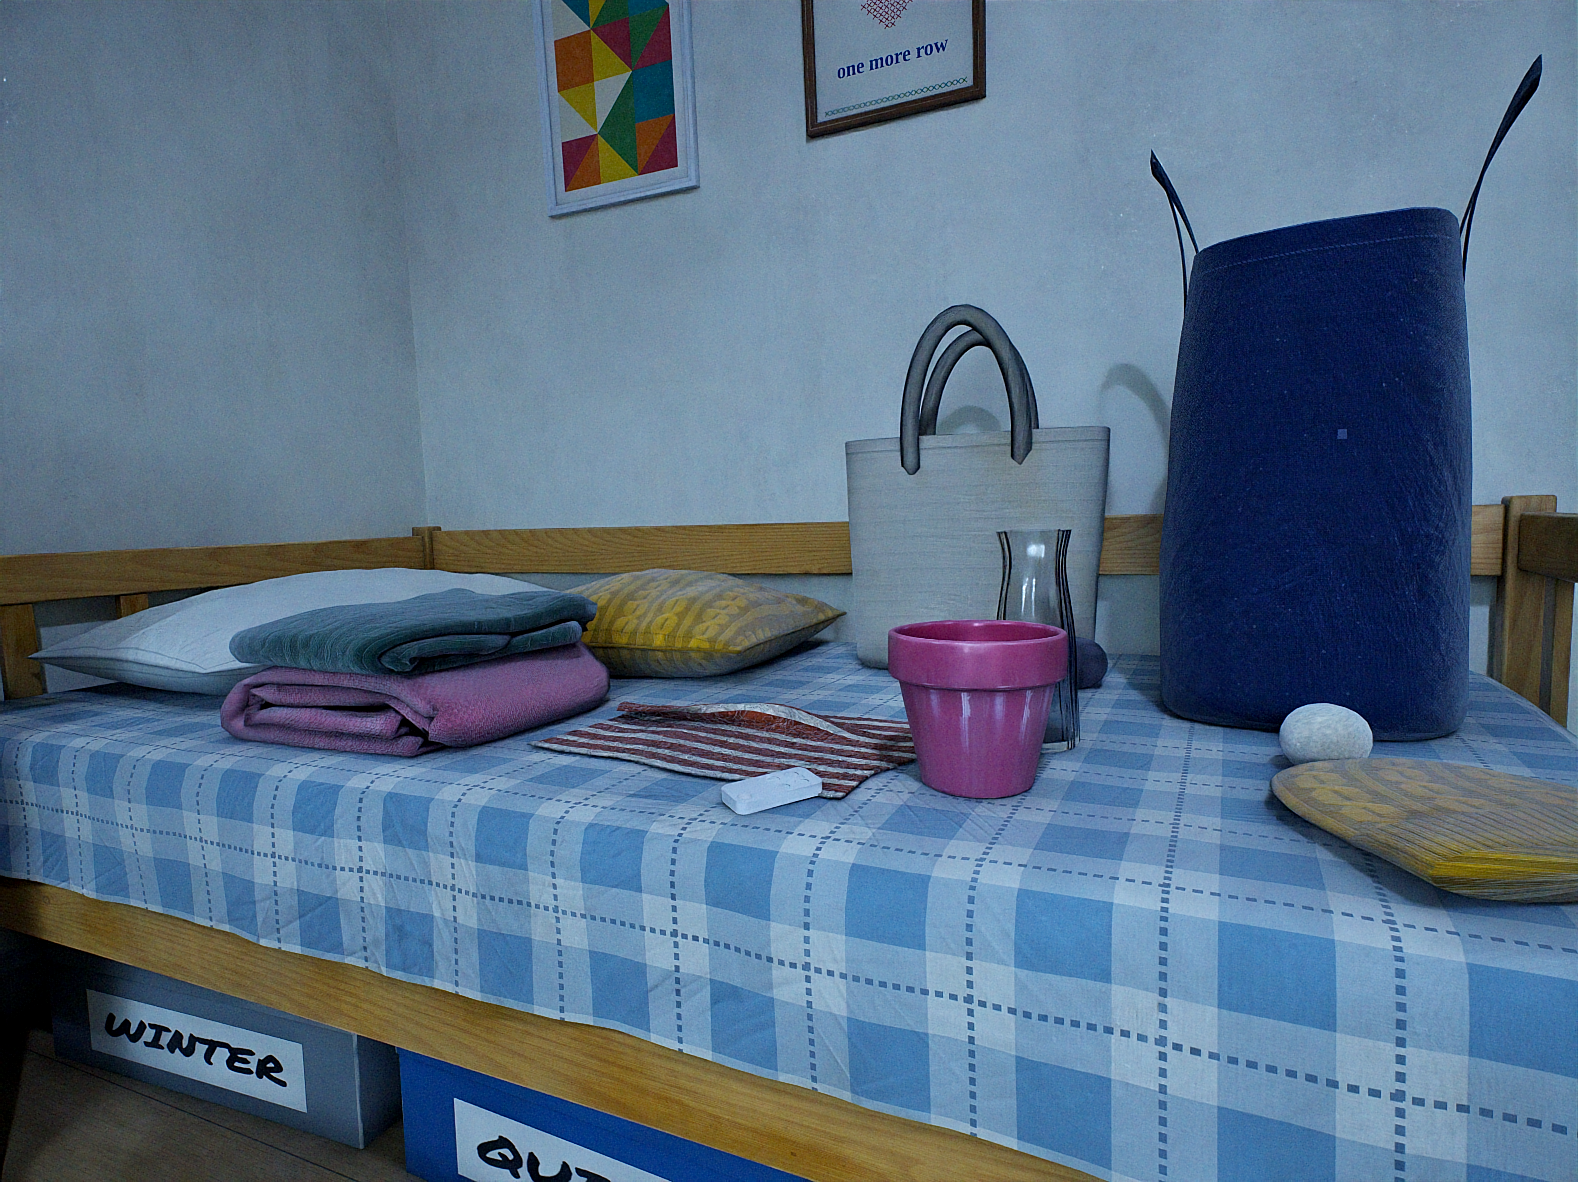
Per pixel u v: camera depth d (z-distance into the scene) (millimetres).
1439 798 605
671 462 1722
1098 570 1231
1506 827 524
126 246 1473
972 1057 567
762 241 1592
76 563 1367
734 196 1606
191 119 1562
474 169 1854
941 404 1483
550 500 1860
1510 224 1149
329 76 1792
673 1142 815
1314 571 829
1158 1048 516
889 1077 591
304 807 828
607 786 769
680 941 660
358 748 898
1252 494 848
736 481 1665
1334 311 794
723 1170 791
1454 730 837
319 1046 1051
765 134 1568
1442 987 458
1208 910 514
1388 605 806
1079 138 1352
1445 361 779
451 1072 948
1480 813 546
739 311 1626
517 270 1834
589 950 701
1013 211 1403
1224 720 891
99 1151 1063
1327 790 628
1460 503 800
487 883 738
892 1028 586
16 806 1053
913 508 1224
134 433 1484
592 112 1704
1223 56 1263
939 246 1458
